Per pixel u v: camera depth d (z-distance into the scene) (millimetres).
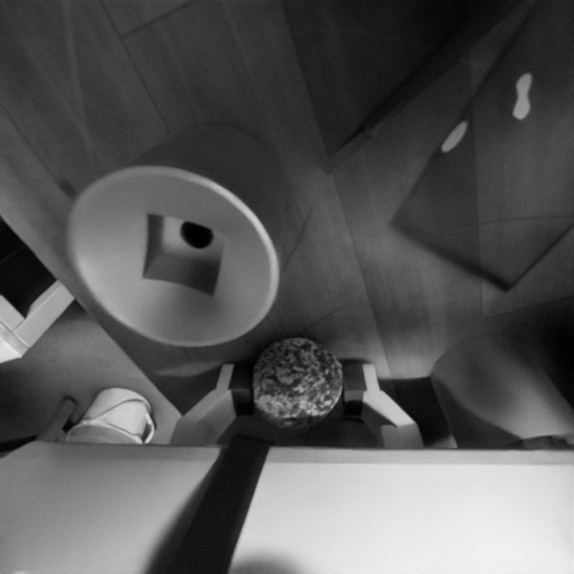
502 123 101
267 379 130
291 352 131
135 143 106
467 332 150
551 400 122
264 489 99
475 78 95
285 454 108
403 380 169
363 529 89
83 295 140
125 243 77
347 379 144
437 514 91
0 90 97
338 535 88
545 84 95
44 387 1566
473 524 89
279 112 100
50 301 476
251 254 75
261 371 135
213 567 77
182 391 175
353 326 148
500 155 107
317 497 96
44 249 128
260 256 74
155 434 1779
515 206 116
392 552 85
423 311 143
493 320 146
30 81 96
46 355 1442
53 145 106
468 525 89
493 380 132
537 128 102
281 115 101
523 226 121
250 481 98
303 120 102
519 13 86
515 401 123
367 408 140
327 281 135
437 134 103
